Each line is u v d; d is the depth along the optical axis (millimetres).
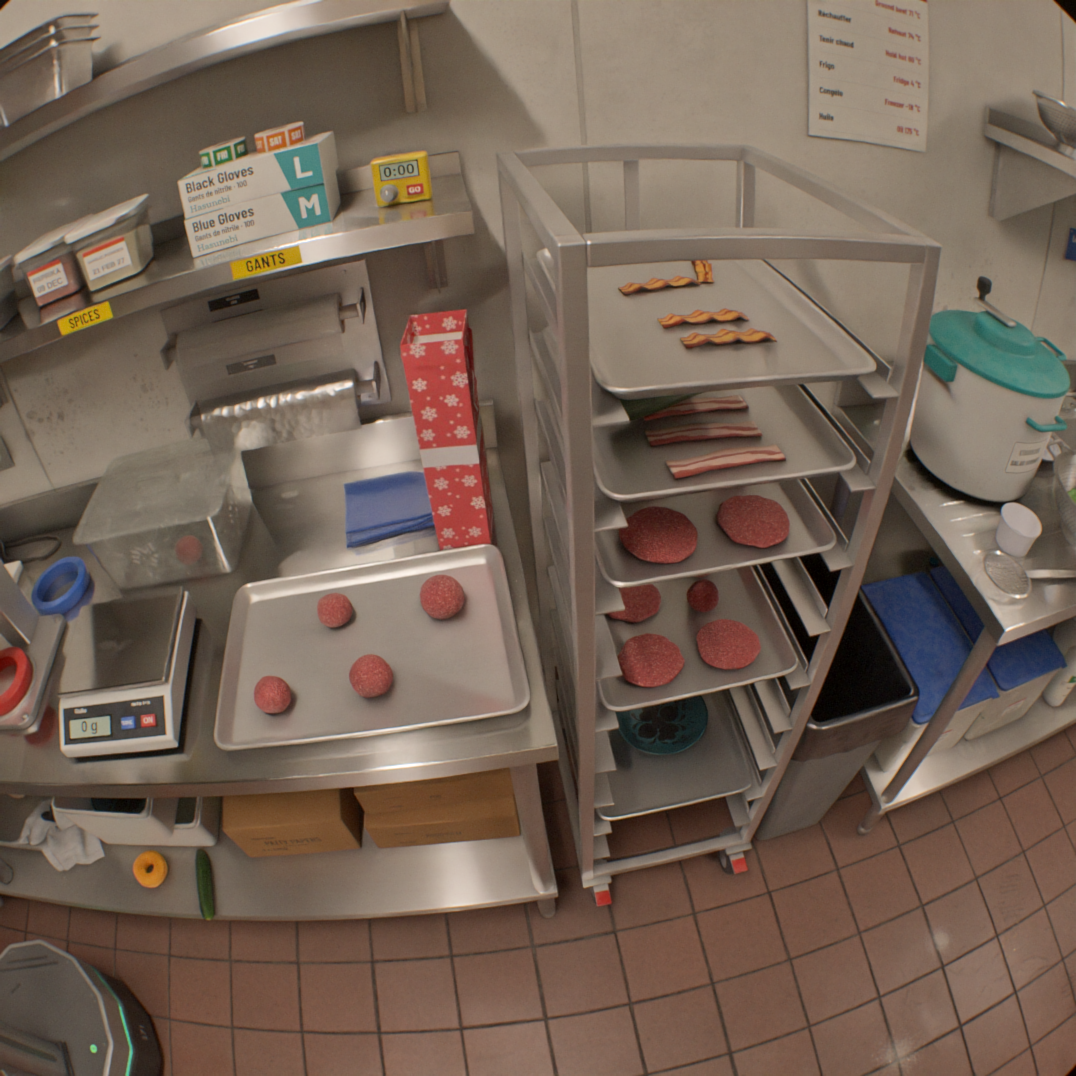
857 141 1028
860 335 1330
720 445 844
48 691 964
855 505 1670
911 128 998
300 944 1454
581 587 800
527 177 739
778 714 1149
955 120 982
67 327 786
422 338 1002
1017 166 981
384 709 931
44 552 1252
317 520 1247
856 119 991
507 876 1389
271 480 1336
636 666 1079
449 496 1080
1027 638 1422
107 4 644
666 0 836
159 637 952
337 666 991
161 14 698
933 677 1389
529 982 1380
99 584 1161
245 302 1096
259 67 822
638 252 544
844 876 1484
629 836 1658
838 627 944
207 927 1469
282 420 1166
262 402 1147
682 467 808
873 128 1003
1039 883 1303
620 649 1123
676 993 1327
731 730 1410
